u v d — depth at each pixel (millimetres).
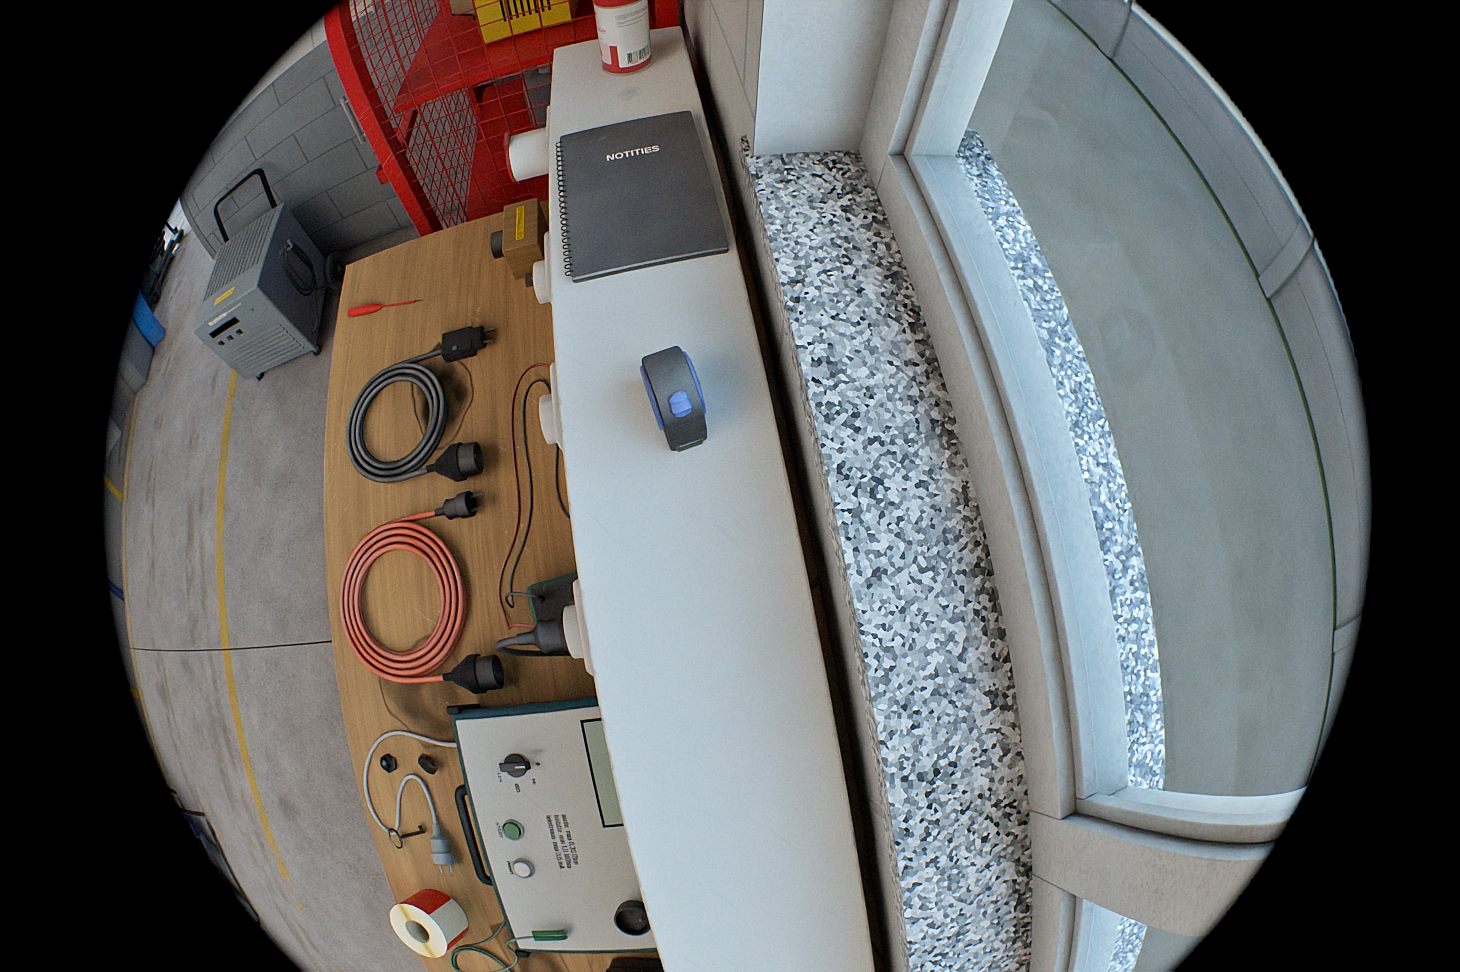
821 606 609
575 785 727
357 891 1491
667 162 612
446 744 813
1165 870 213
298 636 1705
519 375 961
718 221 593
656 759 489
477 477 921
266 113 1067
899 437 470
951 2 292
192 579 1718
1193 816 220
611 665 506
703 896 460
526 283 988
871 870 528
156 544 1736
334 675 1684
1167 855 216
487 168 1405
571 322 576
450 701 842
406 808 795
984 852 397
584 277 586
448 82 833
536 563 894
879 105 455
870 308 495
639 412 556
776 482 545
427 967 714
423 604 874
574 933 673
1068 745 366
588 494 538
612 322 577
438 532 900
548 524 908
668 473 544
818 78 440
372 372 960
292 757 1598
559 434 577
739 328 578
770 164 530
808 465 559
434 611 872
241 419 1882
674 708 499
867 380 480
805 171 529
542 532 905
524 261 958
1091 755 353
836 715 615
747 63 455
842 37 391
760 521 537
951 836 401
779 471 547
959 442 470
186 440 1857
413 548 878
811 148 531
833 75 437
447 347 940
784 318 513
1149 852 236
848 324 491
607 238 586
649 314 579
